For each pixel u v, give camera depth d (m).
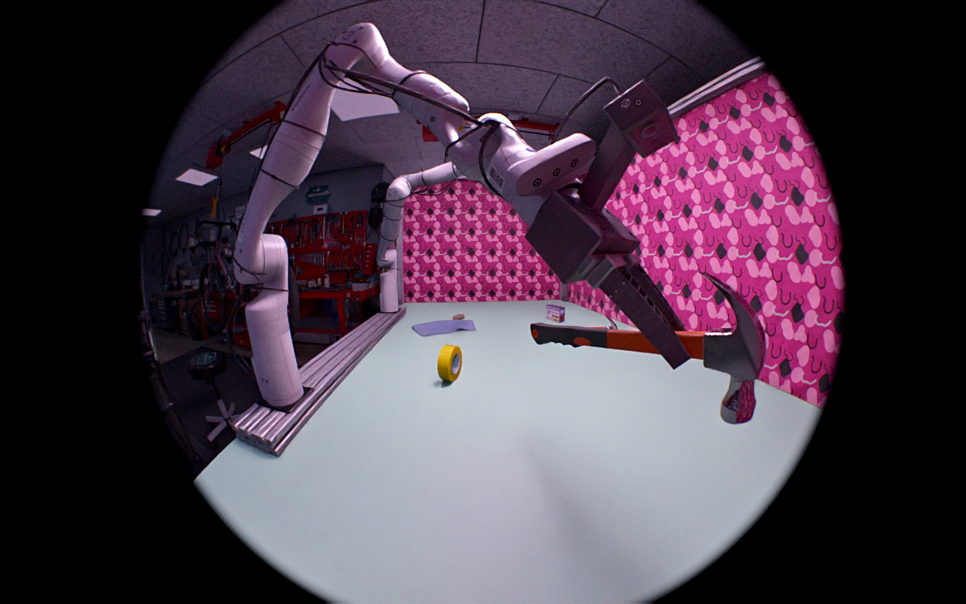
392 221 0.968
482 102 1.658
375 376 0.583
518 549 0.156
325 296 2.221
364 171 2.812
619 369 0.615
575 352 0.775
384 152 2.503
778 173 0.258
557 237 0.182
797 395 0.198
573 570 0.115
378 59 0.254
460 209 1.688
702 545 0.076
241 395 1.281
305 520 0.136
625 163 0.175
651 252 0.895
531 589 0.098
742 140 0.348
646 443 0.305
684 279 0.711
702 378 0.468
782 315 0.300
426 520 0.194
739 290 0.464
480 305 1.647
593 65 1.057
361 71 0.258
